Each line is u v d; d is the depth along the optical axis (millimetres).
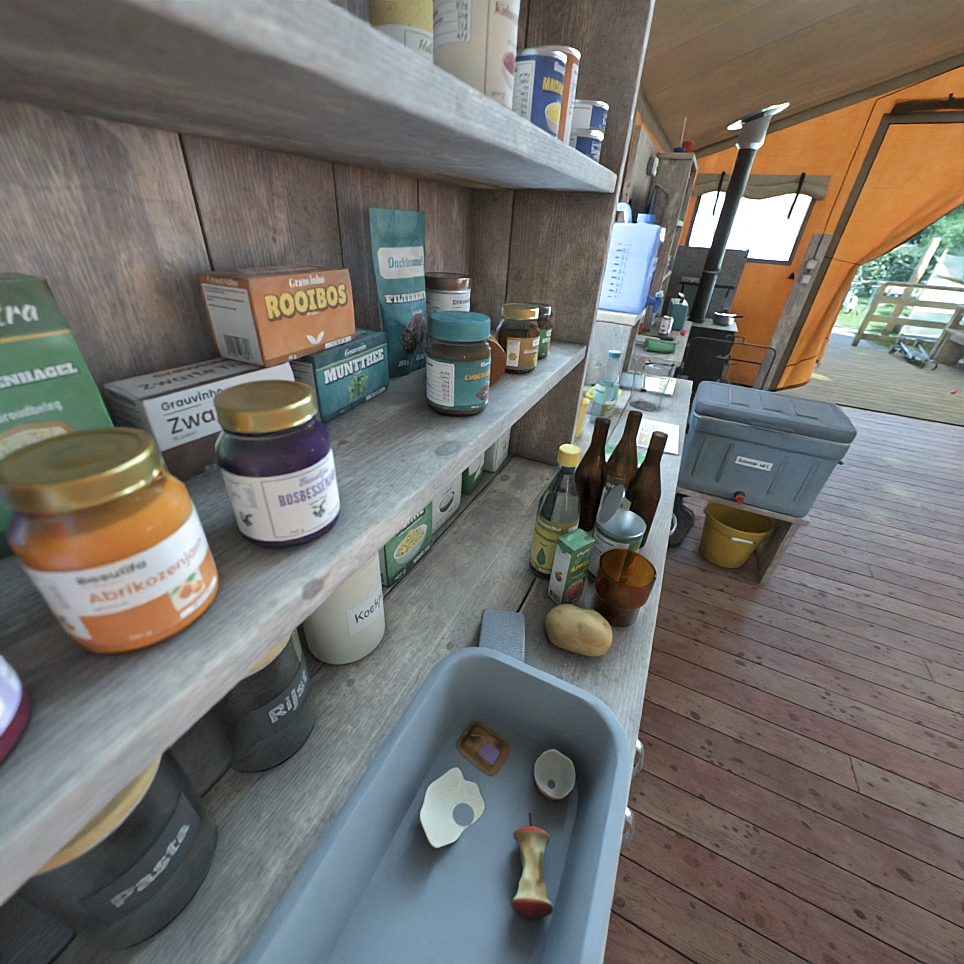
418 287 612
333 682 535
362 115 265
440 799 424
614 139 711
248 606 260
